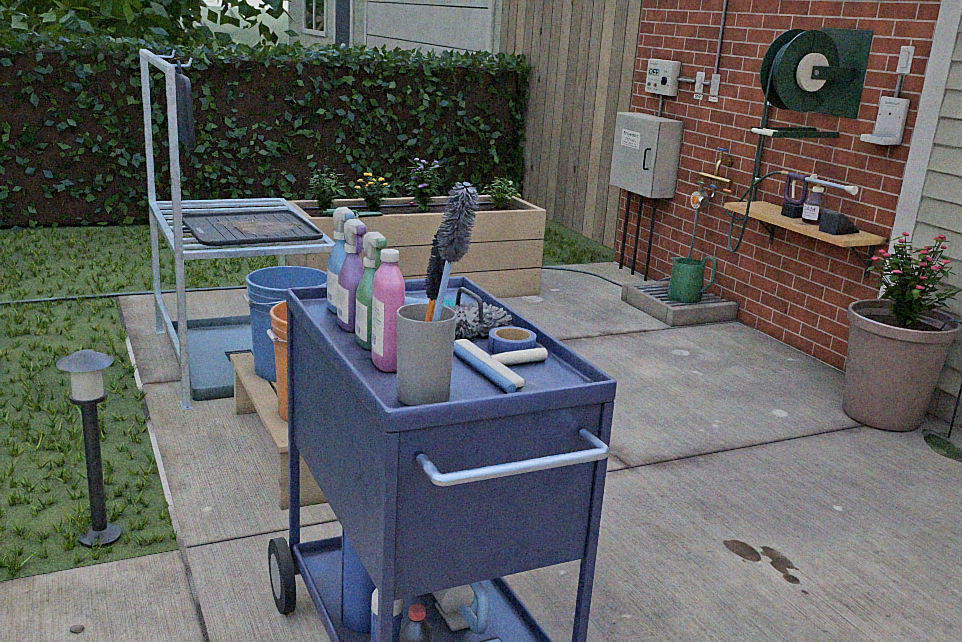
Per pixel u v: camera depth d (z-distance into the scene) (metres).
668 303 5.078
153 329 4.440
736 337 4.876
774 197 4.814
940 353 3.693
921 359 3.678
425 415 1.607
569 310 5.143
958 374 3.899
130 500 2.937
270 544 2.477
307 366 2.117
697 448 3.566
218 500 2.977
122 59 6.029
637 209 5.956
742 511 3.122
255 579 2.586
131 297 4.879
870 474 3.447
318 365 2.022
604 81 6.329
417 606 1.919
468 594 2.210
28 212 6.049
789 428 3.800
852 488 3.331
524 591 2.612
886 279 3.831
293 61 6.516
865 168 4.259
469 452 1.688
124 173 6.221
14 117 5.869
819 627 2.539
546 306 5.187
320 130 6.737
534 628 2.169
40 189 6.068
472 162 7.343
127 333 4.330
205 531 2.801
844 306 4.444
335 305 2.129
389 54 6.658
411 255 4.953
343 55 6.558
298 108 6.585
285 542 2.418
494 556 1.795
